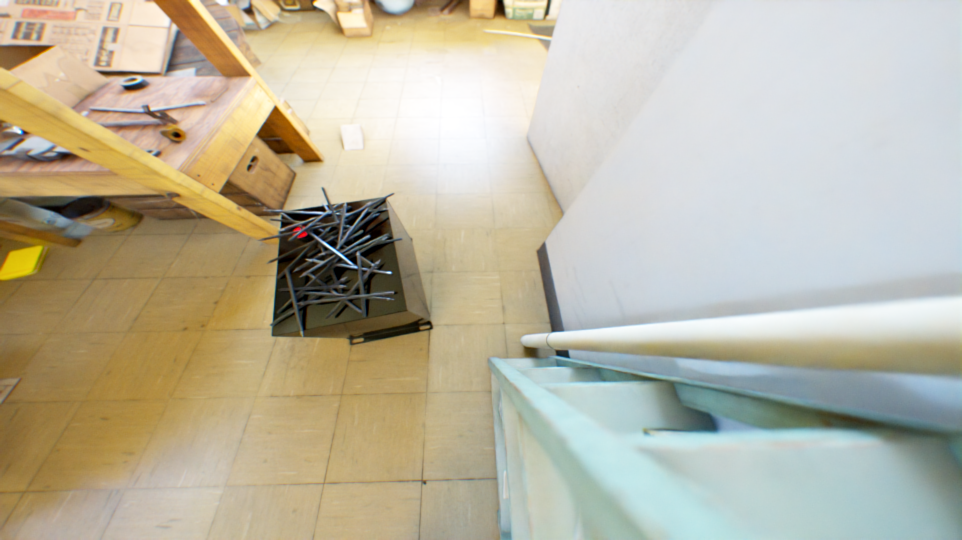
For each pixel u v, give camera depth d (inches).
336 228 24.11
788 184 8.06
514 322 32.25
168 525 22.94
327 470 24.89
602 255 19.48
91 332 31.63
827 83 7.12
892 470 4.58
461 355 30.25
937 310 4.27
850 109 6.71
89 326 32.01
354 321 19.93
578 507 4.60
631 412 10.68
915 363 4.45
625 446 4.66
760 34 8.68
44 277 35.46
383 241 22.86
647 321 14.73
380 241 22.48
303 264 21.10
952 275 5.37
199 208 27.89
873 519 4.26
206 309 33.12
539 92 41.25
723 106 10.00
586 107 29.61
